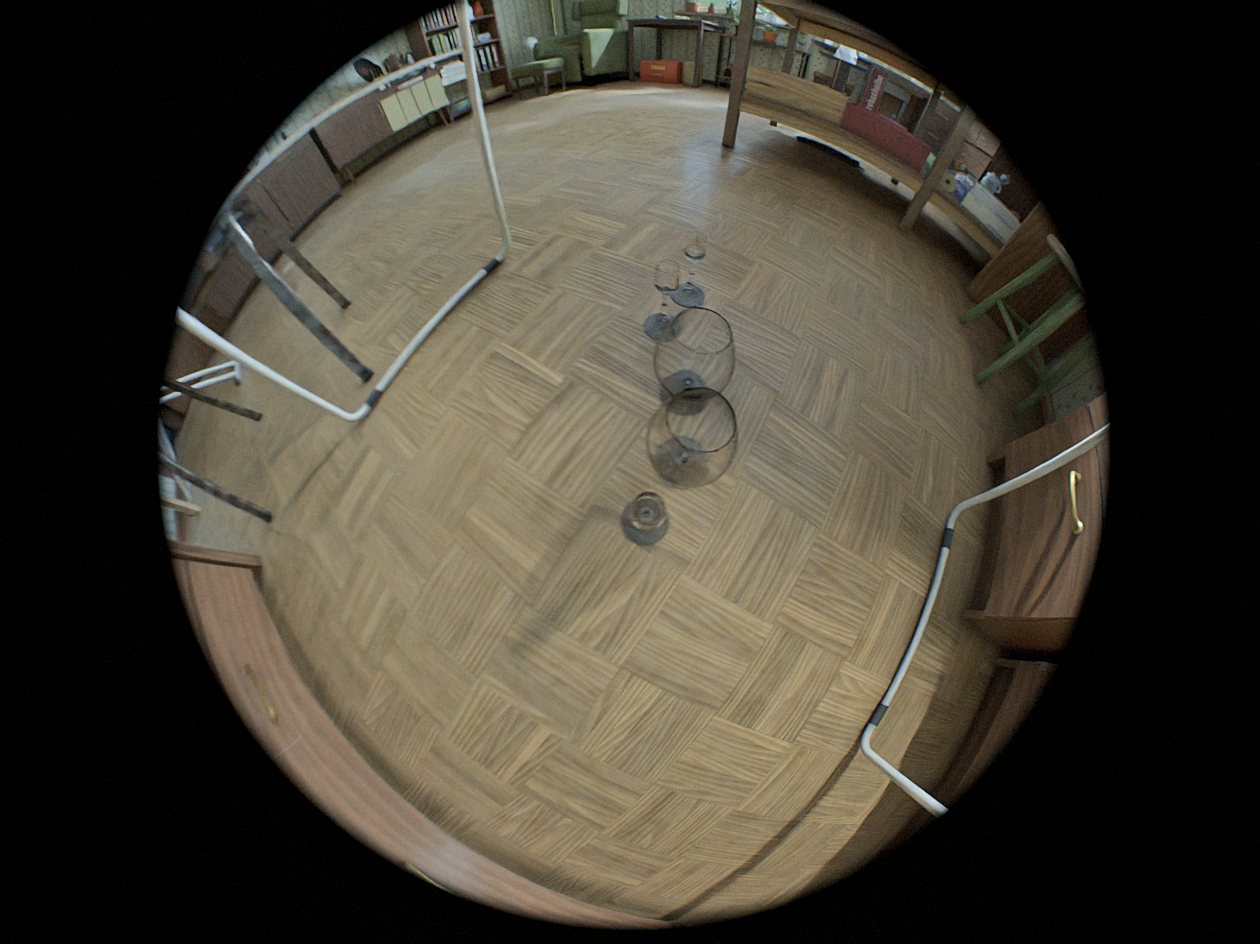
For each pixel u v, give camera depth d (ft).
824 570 1.283
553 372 1.648
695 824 0.827
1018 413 1.463
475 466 1.486
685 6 2.869
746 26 1.094
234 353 0.530
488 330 1.768
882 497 1.383
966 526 1.279
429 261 2.094
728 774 0.950
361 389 1.681
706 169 2.510
